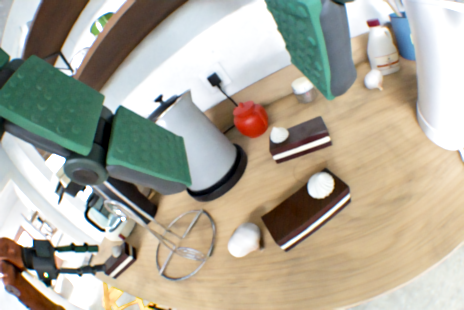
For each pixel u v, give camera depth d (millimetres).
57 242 1930
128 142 51
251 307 180
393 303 379
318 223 211
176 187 63
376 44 299
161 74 571
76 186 417
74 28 423
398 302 361
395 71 312
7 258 93
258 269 223
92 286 1763
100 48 303
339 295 135
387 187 188
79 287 1907
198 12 434
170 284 275
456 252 237
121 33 322
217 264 266
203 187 391
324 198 207
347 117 334
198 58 531
